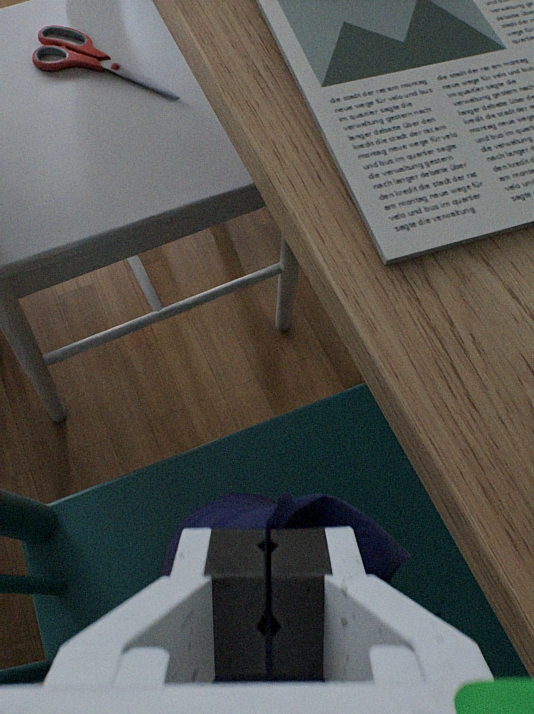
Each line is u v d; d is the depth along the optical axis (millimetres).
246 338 1136
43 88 759
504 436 287
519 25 401
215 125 748
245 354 1122
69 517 546
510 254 330
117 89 765
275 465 575
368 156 347
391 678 69
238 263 1204
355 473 576
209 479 567
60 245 665
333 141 350
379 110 362
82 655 73
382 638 80
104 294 1159
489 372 300
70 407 1062
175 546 220
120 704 56
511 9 407
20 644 905
